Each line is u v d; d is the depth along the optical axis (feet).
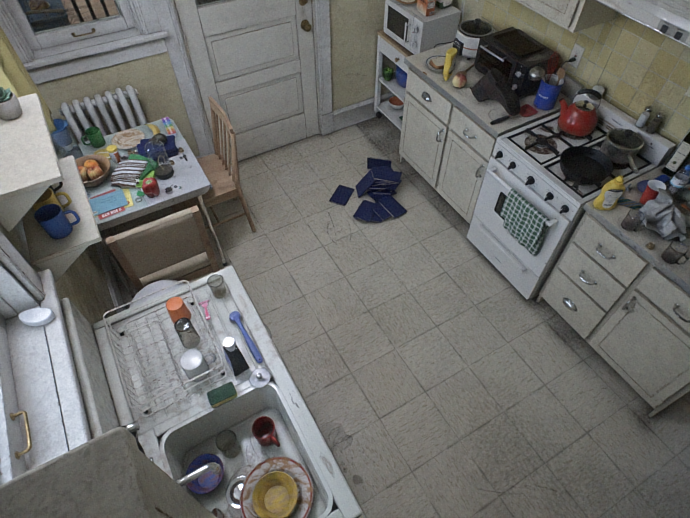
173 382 5.279
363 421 8.305
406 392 8.640
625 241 7.127
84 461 1.120
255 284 10.125
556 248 8.428
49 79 8.909
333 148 12.995
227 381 5.633
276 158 12.716
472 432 8.199
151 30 9.211
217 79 10.724
